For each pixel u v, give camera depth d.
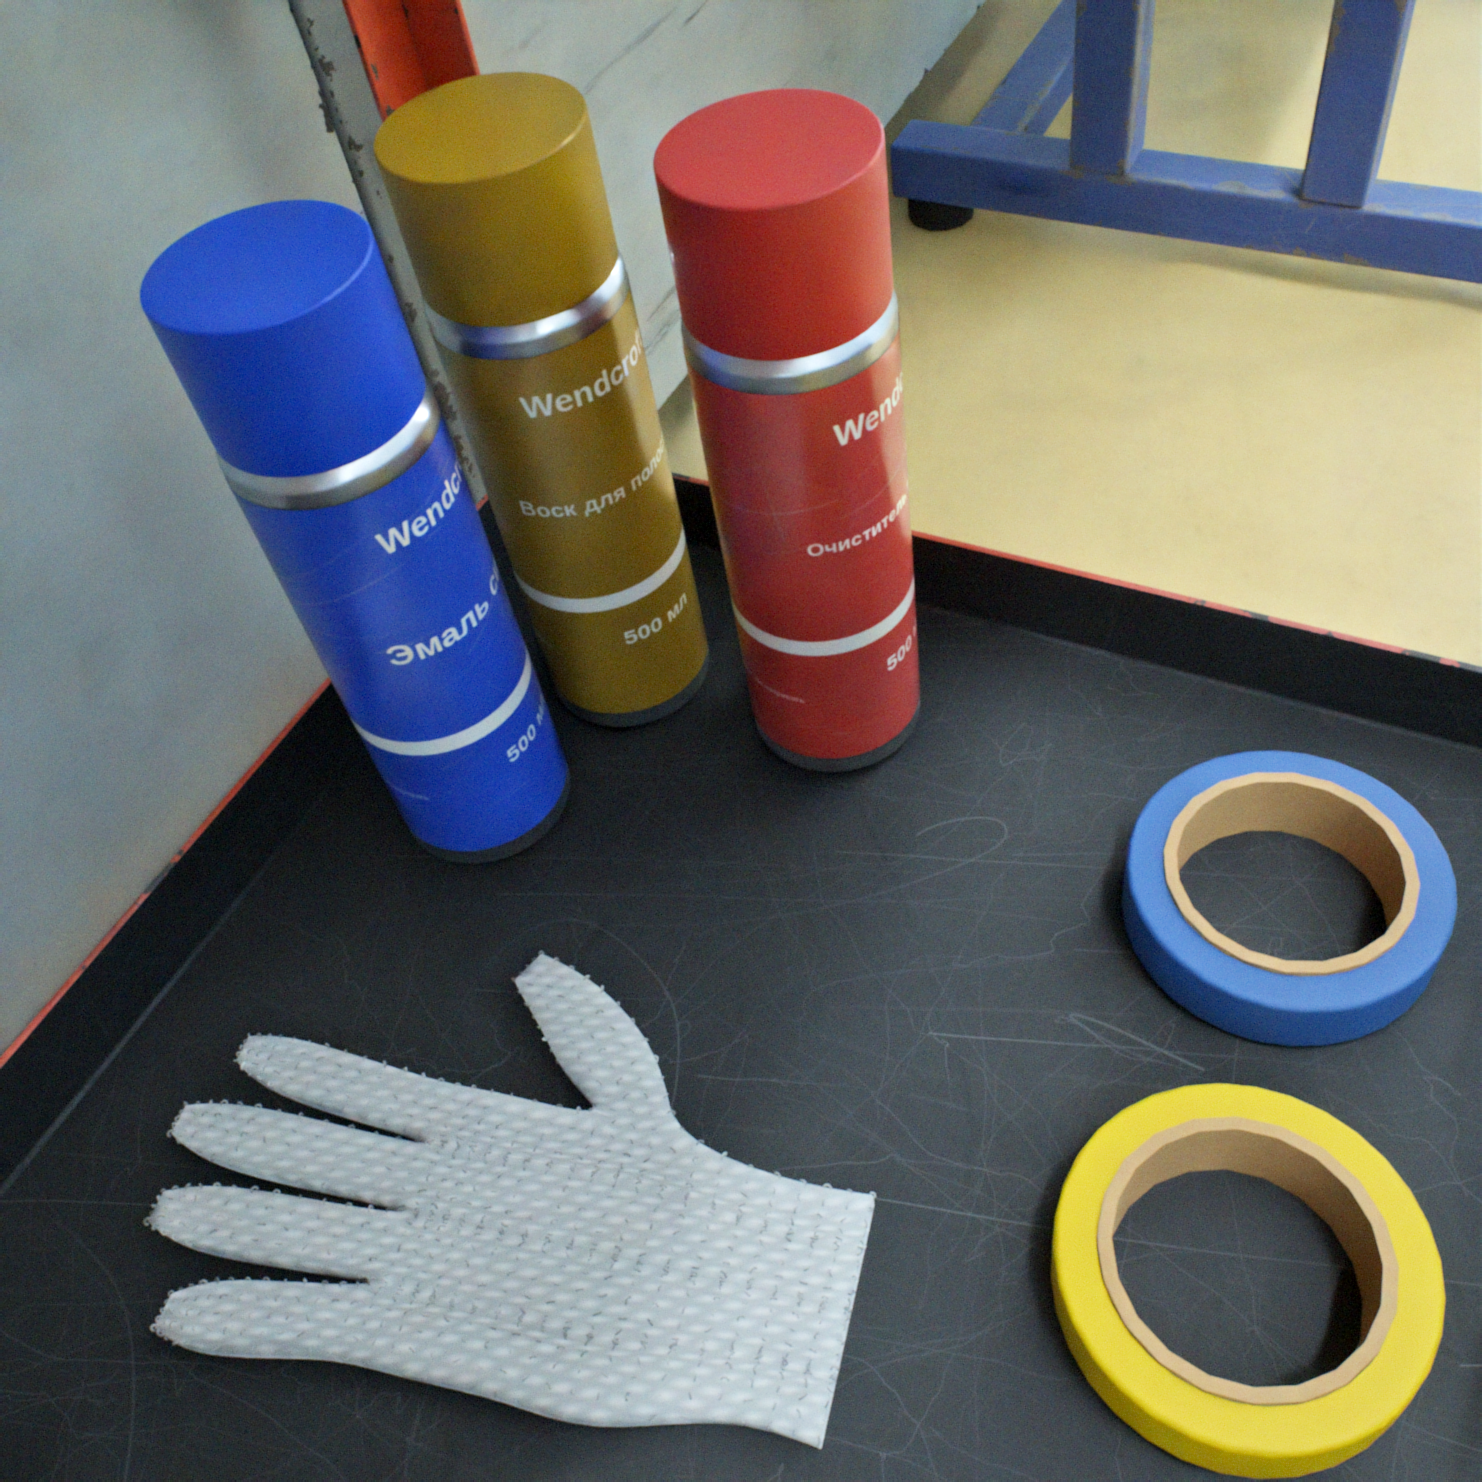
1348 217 0.908
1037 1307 0.427
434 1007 0.517
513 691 0.505
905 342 0.970
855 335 0.416
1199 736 0.553
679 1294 0.434
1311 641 0.532
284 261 0.390
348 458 0.407
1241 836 0.522
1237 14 1.201
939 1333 0.425
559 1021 0.498
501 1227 0.453
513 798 0.531
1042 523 0.843
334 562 0.431
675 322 0.845
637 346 0.479
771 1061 0.488
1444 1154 0.441
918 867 0.530
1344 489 0.831
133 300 0.506
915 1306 0.431
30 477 0.488
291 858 0.568
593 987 0.505
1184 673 0.573
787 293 0.398
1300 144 1.065
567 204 0.424
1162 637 0.565
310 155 0.560
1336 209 0.908
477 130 0.424
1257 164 0.947
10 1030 0.547
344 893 0.554
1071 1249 0.410
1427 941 0.457
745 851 0.544
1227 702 0.562
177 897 0.529
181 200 0.512
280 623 0.617
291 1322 0.443
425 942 0.535
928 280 1.012
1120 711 0.565
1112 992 0.489
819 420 0.430
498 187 0.409
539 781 0.539
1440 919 0.461
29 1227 0.482
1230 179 0.940
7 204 0.454
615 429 0.482
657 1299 0.434
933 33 1.065
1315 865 0.511
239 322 0.373
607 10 0.703
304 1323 0.442
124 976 0.516
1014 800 0.544
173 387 0.532
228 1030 0.521
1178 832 0.492
